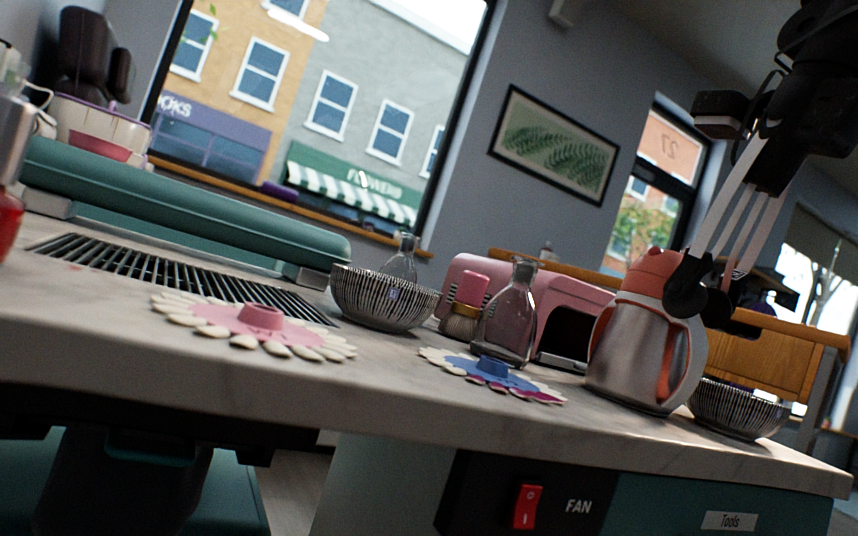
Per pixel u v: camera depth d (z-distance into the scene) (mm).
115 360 203
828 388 1533
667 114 4120
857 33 407
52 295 225
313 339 305
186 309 275
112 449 319
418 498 549
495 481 303
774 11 3087
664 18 3503
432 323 685
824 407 1529
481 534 304
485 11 3290
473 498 298
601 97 3613
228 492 673
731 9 3179
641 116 3807
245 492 688
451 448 524
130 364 205
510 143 3315
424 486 546
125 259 400
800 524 482
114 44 1736
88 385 199
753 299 4756
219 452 778
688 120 4156
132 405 335
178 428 350
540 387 403
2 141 229
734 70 3833
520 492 306
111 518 370
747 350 1280
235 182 2755
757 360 1261
